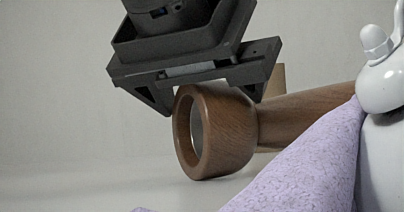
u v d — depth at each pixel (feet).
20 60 5.407
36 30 5.388
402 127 1.092
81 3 5.339
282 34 5.143
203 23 2.802
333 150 1.080
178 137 3.019
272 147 3.002
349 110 1.150
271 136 2.963
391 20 5.041
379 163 1.102
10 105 5.422
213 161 2.851
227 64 2.795
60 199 2.651
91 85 5.336
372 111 1.107
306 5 5.118
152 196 2.535
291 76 5.138
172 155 4.509
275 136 2.966
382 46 1.101
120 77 2.990
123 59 2.849
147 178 3.183
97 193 2.753
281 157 1.081
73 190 2.922
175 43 2.771
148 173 3.418
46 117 5.385
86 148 5.346
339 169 1.063
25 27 5.399
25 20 5.399
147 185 2.901
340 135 1.098
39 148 5.395
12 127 5.421
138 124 5.291
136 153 5.295
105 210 2.271
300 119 2.974
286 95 3.020
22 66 5.406
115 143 5.316
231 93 2.886
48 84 5.380
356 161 1.131
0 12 5.424
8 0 5.415
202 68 2.791
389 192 1.090
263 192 1.031
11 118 5.422
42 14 5.381
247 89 2.850
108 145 5.323
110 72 2.871
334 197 1.036
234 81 2.778
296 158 1.069
